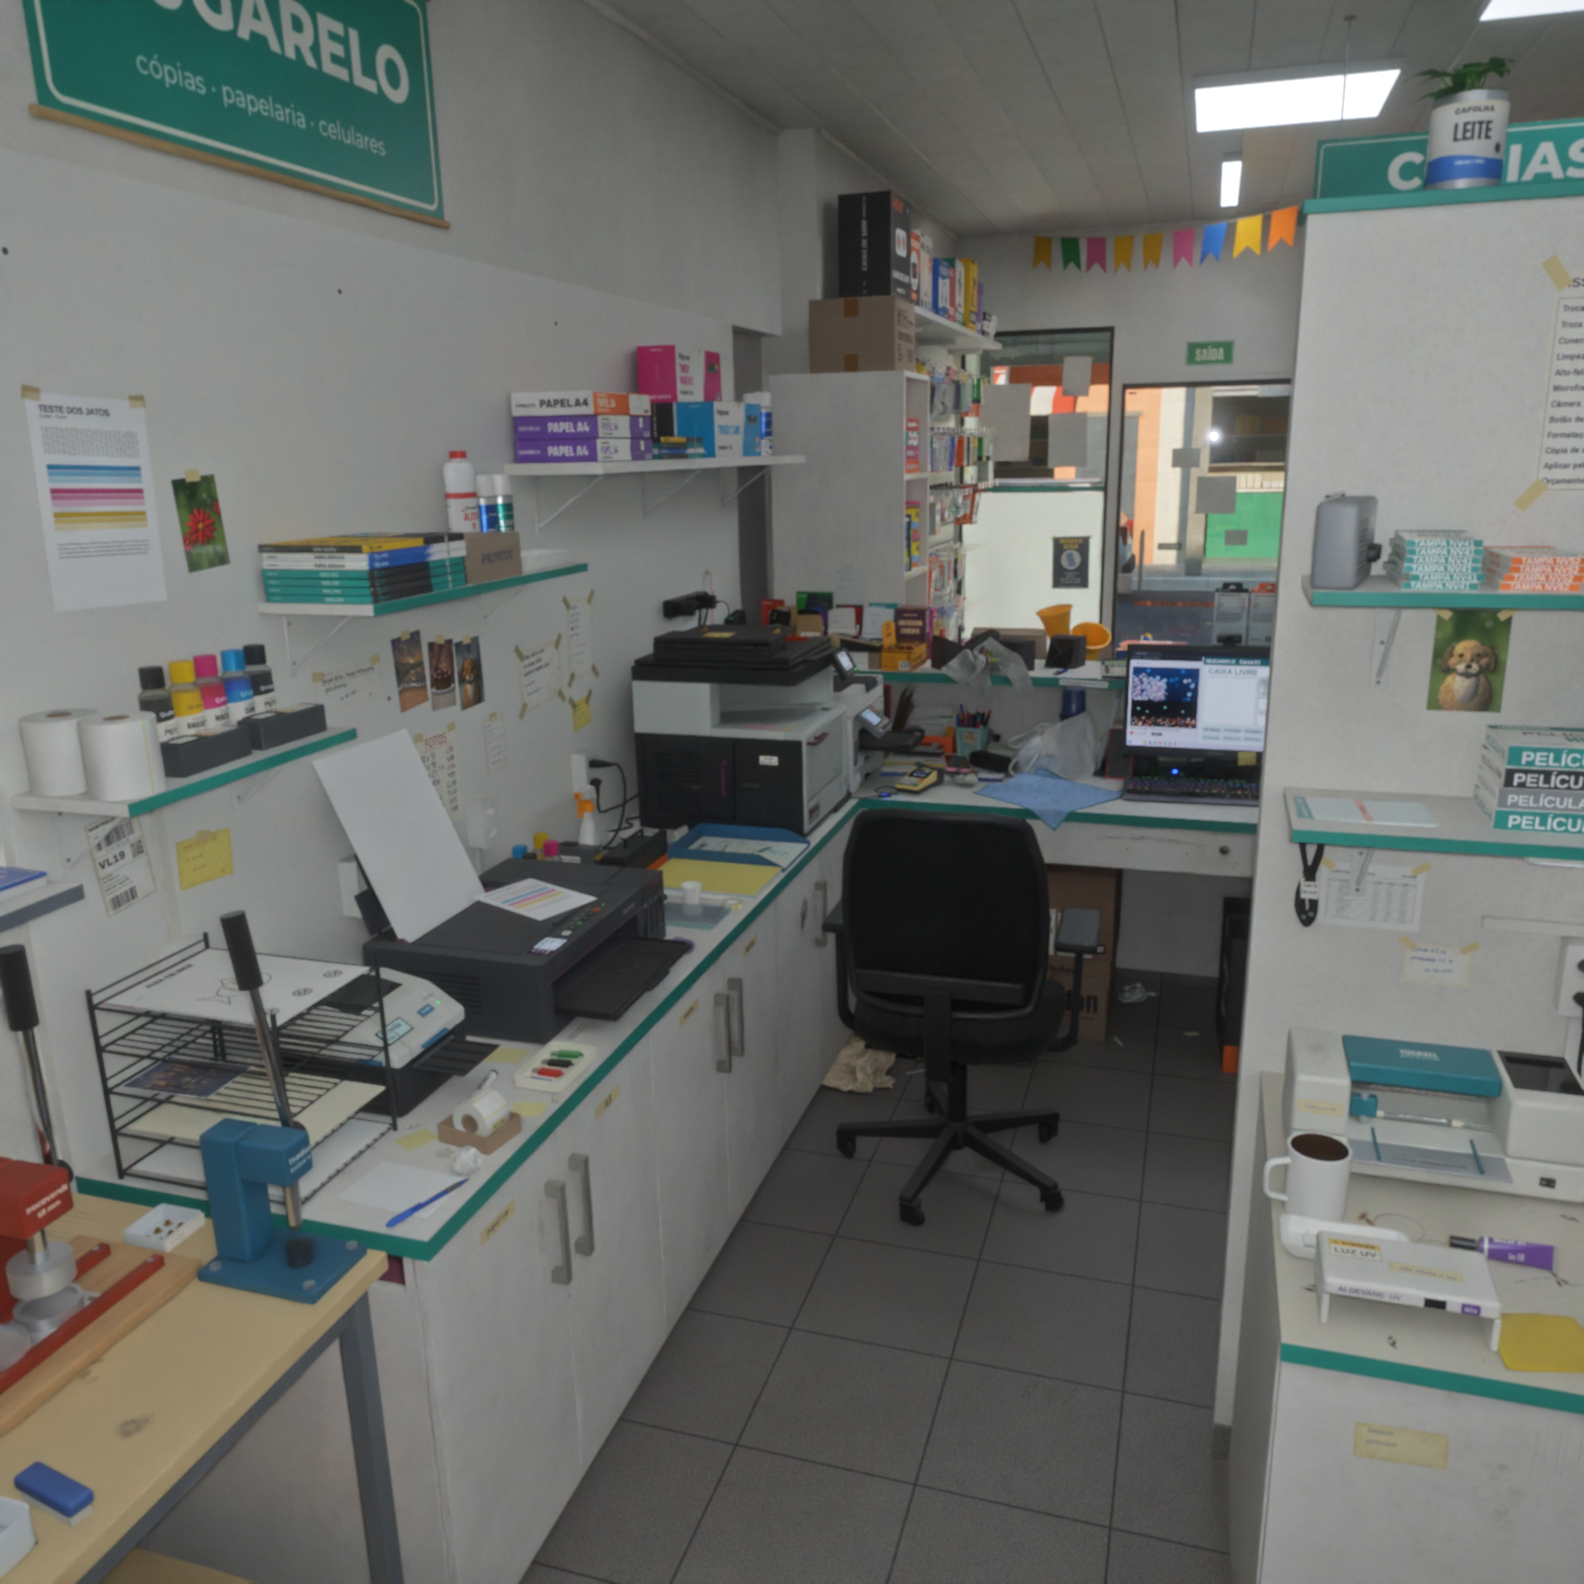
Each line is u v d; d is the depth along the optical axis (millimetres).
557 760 3253
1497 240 1741
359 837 2385
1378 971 2037
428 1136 1980
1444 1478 1488
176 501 1999
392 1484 1861
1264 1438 1633
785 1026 3276
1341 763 1974
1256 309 6701
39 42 1732
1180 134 4787
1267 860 2045
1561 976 1922
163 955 2019
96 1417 1385
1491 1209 1739
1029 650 4138
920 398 4667
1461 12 3466
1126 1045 3941
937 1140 3201
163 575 1983
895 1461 2346
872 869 2868
